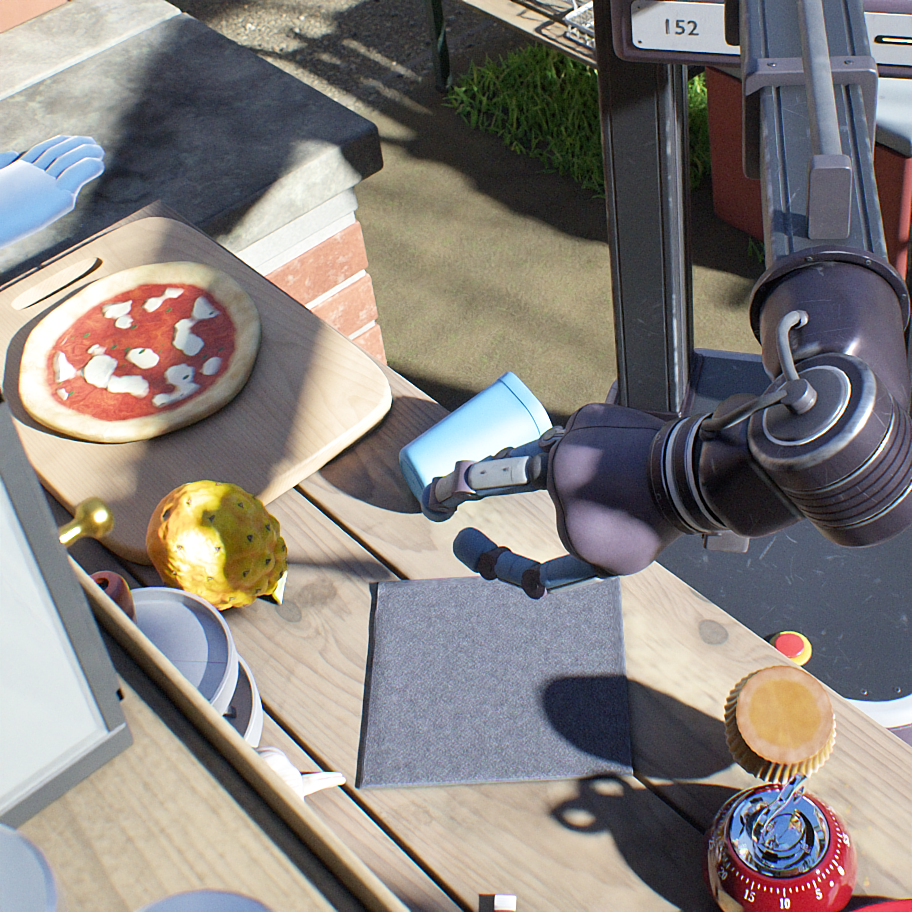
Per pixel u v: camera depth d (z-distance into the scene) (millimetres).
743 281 2668
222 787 486
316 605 1078
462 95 3104
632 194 1848
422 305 2691
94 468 1174
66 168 1596
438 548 1108
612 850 918
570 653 1024
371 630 1058
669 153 1801
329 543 1121
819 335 769
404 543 1115
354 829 943
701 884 896
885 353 778
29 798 478
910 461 734
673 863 908
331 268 1751
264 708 1026
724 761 957
